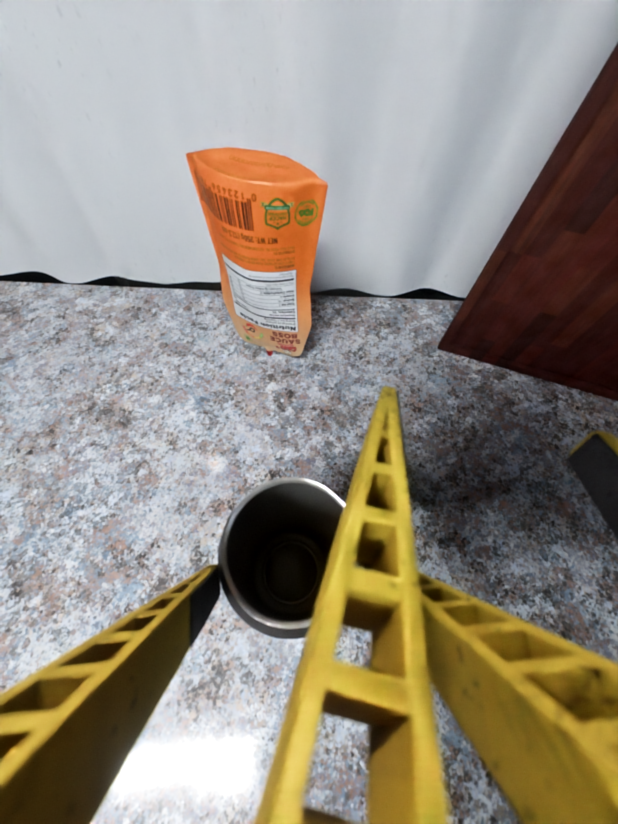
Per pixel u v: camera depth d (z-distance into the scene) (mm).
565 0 247
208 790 196
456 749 209
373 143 323
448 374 387
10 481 298
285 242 243
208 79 288
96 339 401
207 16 256
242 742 208
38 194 367
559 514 296
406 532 56
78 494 293
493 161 337
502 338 362
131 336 406
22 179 352
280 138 314
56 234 404
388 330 427
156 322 422
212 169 213
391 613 50
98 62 277
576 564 273
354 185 356
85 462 310
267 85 283
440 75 271
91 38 266
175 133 322
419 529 285
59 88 291
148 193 366
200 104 304
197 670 227
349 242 413
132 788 196
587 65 269
